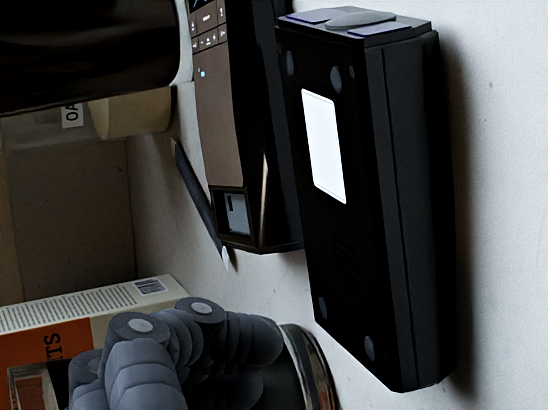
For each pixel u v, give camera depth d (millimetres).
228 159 435
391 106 297
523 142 278
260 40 414
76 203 799
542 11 259
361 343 341
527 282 288
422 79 299
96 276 833
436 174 310
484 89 292
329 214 341
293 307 484
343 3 371
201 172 598
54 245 808
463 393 336
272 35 415
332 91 313
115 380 219
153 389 211
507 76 279
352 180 315
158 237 742
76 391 241
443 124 309
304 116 341
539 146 271
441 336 324
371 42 291
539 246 279
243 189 424
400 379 322
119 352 223
